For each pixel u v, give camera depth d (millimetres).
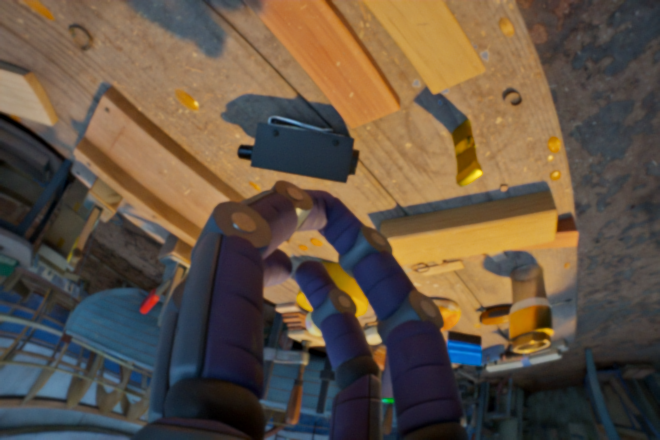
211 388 55
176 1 201
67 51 239
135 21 214
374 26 211
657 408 4687
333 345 160
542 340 347
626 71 797
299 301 514
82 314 1992
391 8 183
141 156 336
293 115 288
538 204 298
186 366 58
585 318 2545
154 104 295
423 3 175
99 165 333
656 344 3042
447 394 93
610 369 4551
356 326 169
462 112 255
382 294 136
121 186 355
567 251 381
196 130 319
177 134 327
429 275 481
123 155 339
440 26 186
